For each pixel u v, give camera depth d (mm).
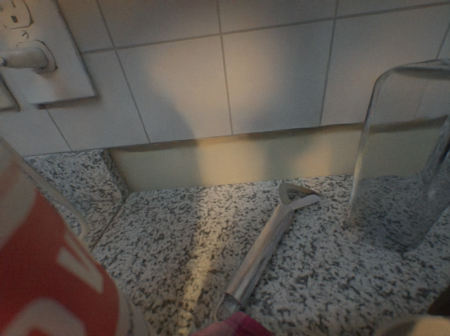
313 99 228
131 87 222
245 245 210
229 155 279
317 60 206
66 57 202
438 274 166
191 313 162
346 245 197
